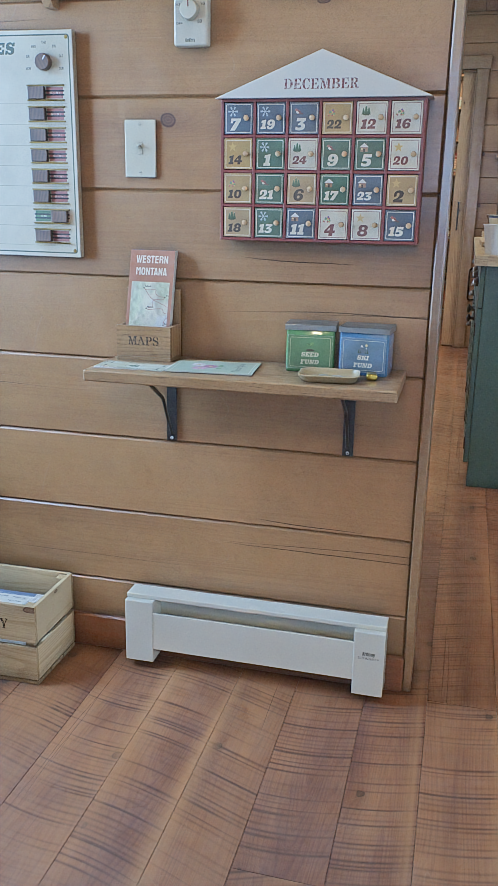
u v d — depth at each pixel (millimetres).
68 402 1987
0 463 2079
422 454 1797
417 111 1579
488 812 1576
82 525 2068
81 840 1489
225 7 1670
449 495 3288
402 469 1828
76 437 2007
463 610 2355
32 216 1865
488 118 6254
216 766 1687
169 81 1735
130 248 1850
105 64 1758
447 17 1578
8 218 1880
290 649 1921
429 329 1726
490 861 1460
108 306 1898
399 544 1875
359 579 1922
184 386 1664
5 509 2111
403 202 1627
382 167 1620
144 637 2009
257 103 1646
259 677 2004
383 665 1872
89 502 2046
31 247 1885
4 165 1850
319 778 1658
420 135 1588
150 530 2024
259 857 1457
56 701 1895
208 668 2038
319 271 1761
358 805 1587
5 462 2075
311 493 1895
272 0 1646
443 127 1631
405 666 1939
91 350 1937
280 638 1920
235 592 2011
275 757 1717
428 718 1858
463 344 6711
